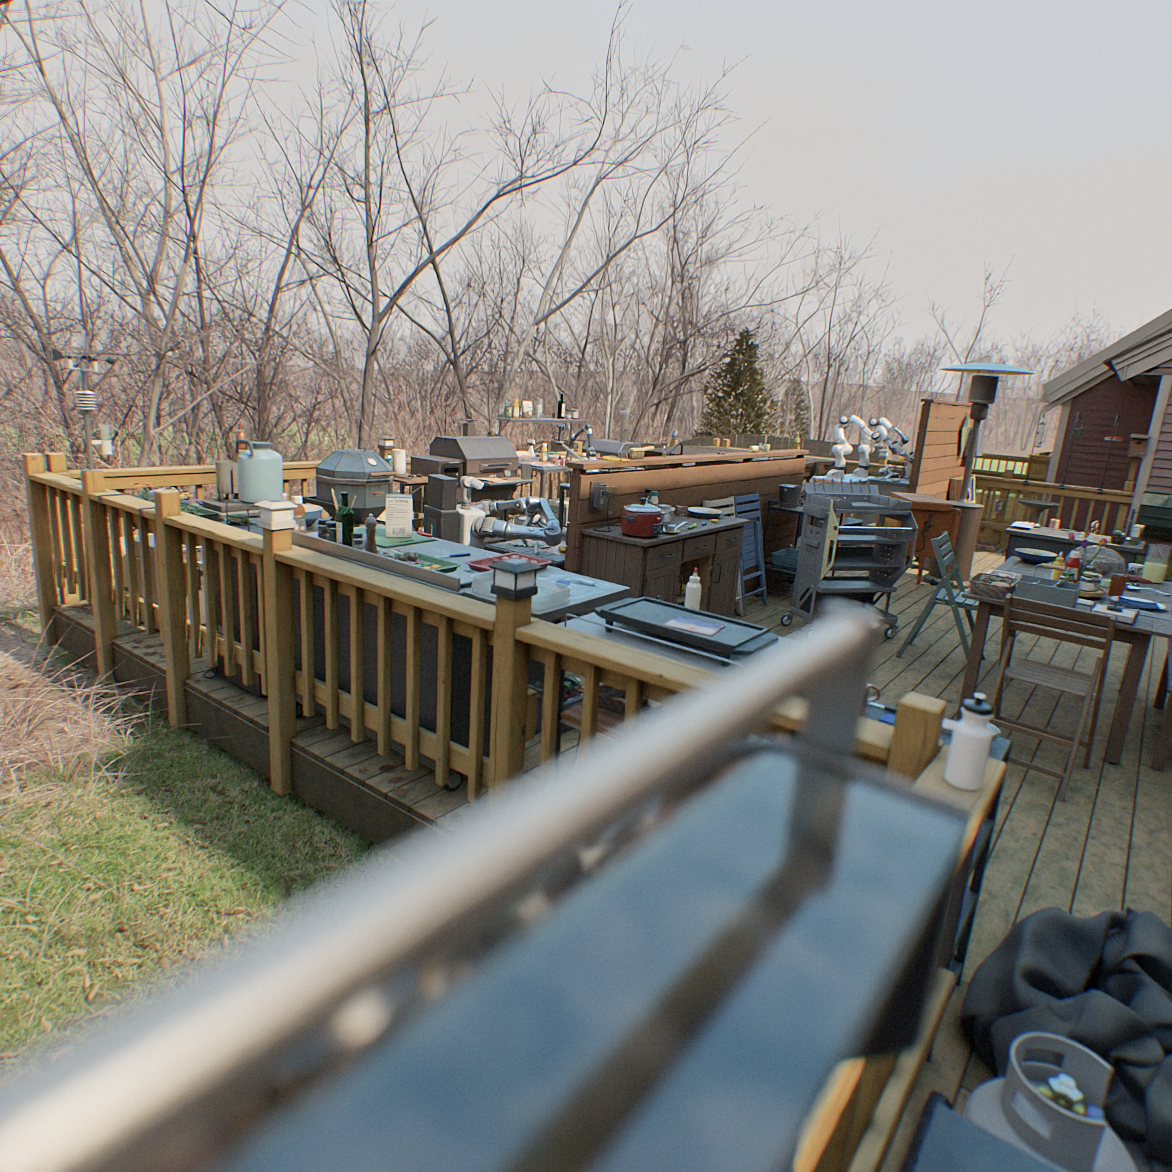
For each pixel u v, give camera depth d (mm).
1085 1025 1858
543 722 2552
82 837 3280
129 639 4671
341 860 3308
